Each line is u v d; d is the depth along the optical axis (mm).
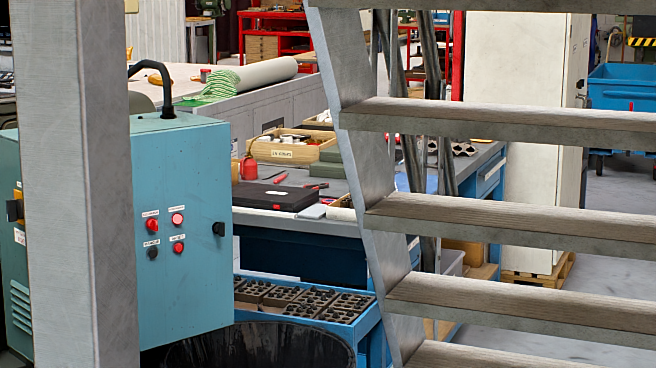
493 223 1923
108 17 937
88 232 941
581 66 4971
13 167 2277
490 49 4644
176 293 2472
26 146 946
